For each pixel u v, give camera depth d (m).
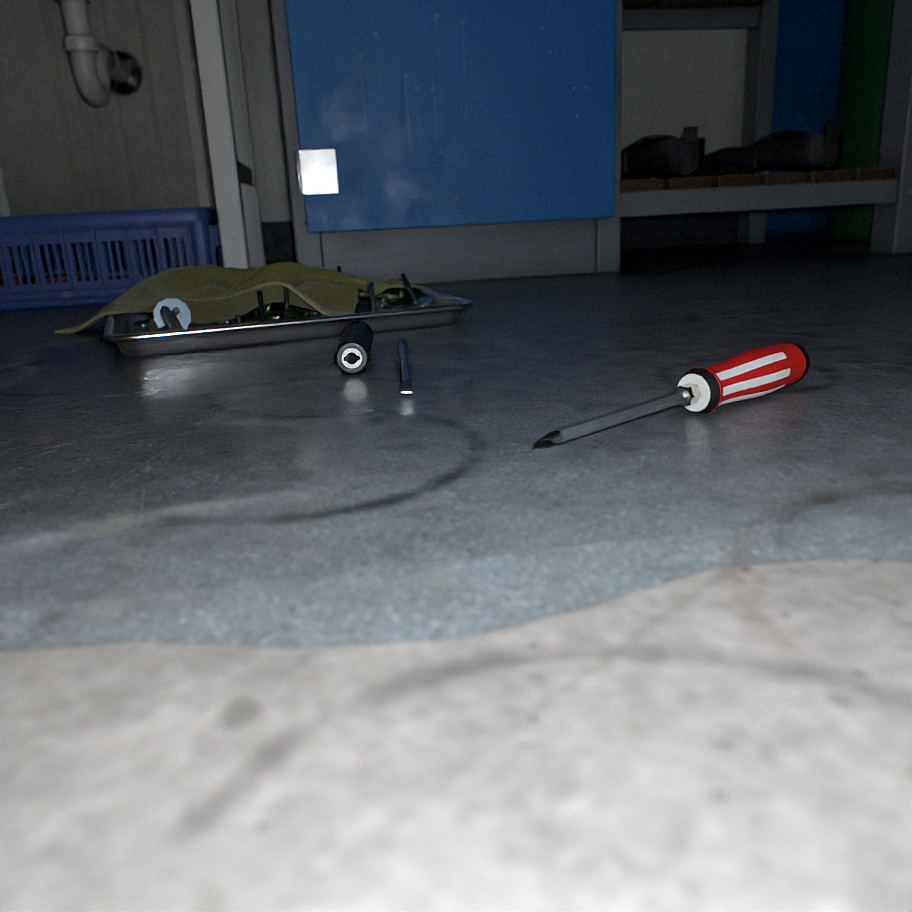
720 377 0.433
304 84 1.149
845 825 0.157
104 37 1.620
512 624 0.237
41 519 0.333
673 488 0.332
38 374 0.659
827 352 0.590
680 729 0.187
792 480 0.334
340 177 1.191
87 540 0.308
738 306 0.849
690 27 1.701
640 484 0.339
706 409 0.434
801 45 1.846
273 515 0.324
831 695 0.197
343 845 0.158
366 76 1.159
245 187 1.606
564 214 1.258
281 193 1.754
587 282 1.170
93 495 0.359
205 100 1.180
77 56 1.349
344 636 0.234
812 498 0.314
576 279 1.222
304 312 0.797
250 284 0.948
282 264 0.970
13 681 0.221
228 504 0.339
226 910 0.144
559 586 0.257
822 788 0.166
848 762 0.174
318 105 1.159
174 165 1.705
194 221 1.182
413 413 0.474
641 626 0.233
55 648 0.237
